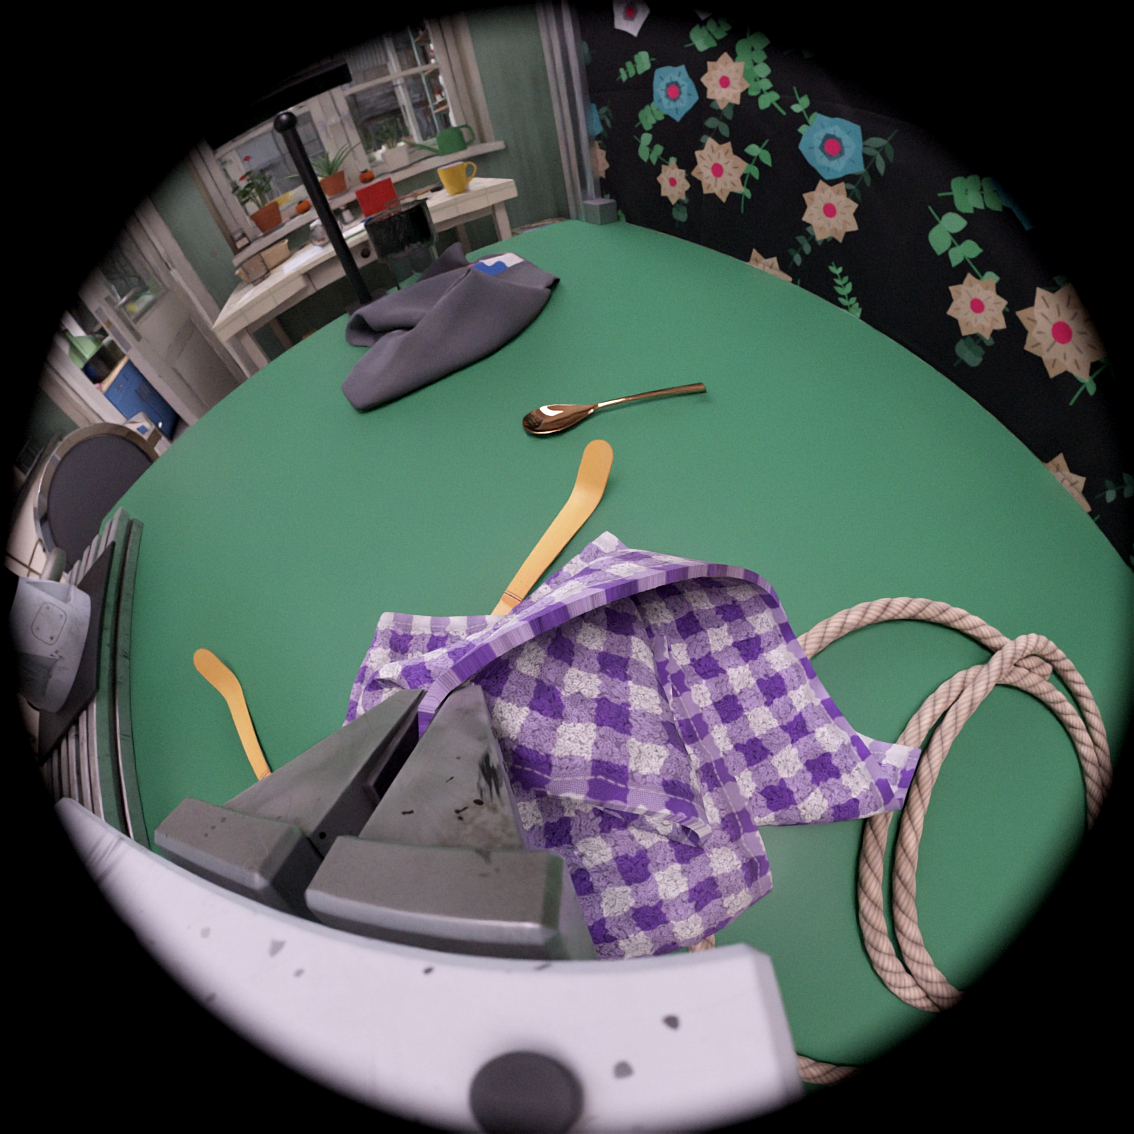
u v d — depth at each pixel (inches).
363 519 10.02
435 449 10.84
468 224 59.83
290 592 9.27
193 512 11.92
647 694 4.99
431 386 12.41
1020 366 7.38
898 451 9.00
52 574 7.25
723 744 5.86
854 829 5.40
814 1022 3.66
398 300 14.13
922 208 6.95
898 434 9.28
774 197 11.26
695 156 12.29
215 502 11.84
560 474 9.78
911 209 7.31
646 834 5.03
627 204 17.79
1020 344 6.96
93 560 10.13
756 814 5.09
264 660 8.43
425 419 11.58
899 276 9.52
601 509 9.15
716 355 11.44
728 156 11.16
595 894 4.66
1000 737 5.37
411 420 11.67
